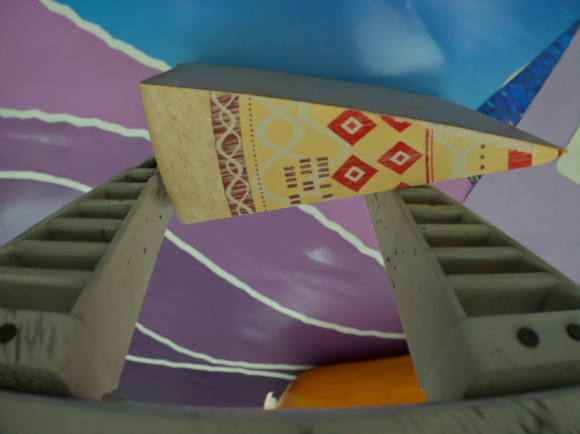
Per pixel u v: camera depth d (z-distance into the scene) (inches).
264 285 9.29
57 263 3.35
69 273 2.95
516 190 7.84
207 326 10.00
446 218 4.17
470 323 2.65
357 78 7.04
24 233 3.37
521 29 6.41
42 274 2.91
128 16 6.67
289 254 8.87
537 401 1.98
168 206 5.04
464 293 3.13
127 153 7.93
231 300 9.55
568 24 6.26
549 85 6.79
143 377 11.14
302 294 9.37
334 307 9.51
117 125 7.65
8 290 2.99
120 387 11.47
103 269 3.01
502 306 3.27
